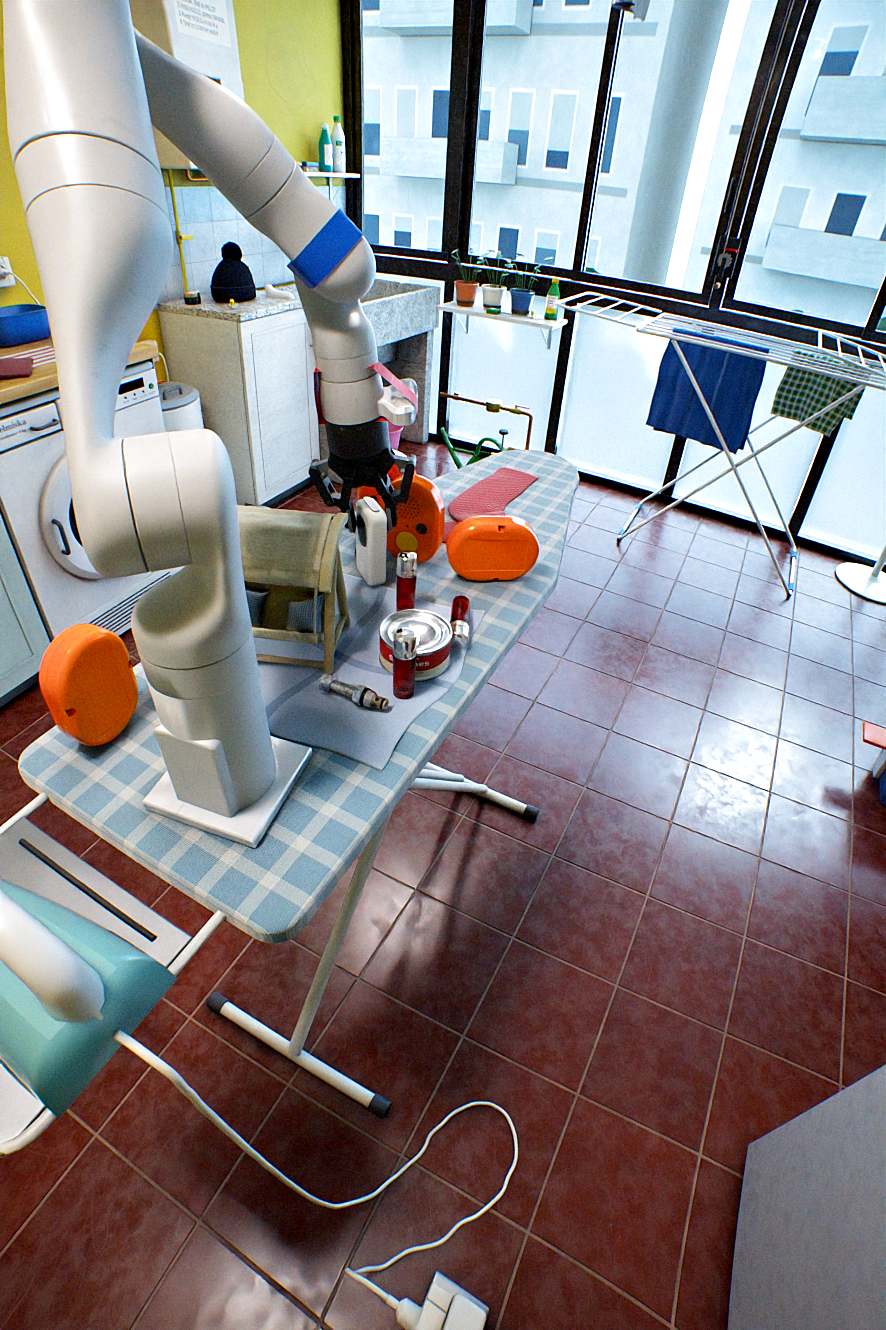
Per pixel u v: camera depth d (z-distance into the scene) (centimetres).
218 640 46.0
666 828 168.3
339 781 62.7
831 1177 78.8
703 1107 114.7
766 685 218.1
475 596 89.2
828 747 195.7
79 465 36.8
